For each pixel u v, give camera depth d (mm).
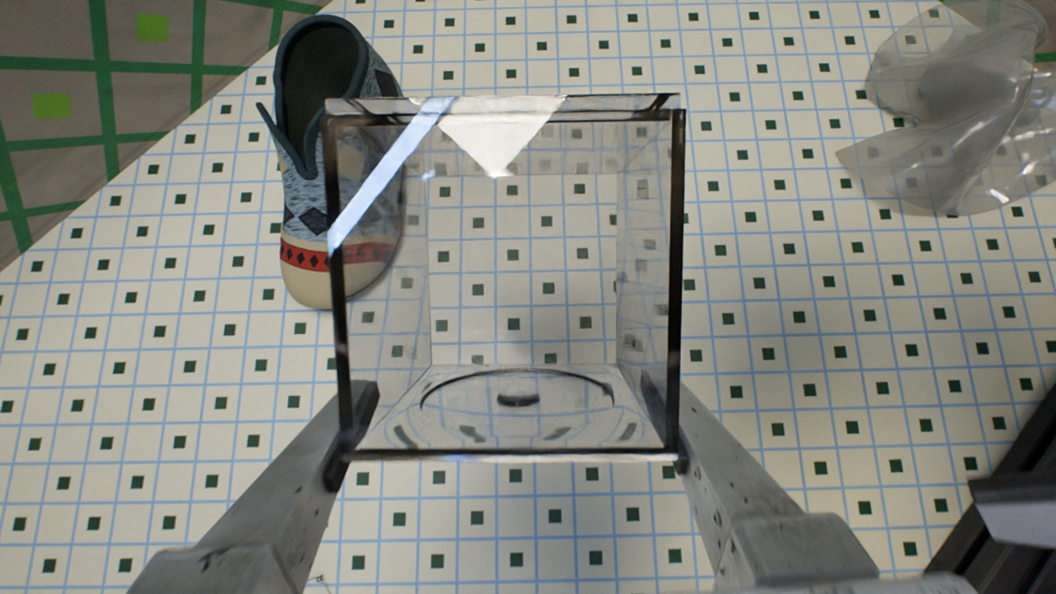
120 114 347
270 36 394
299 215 311
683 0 411
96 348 347
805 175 374
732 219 366
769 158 377
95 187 371
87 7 289
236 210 370
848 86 392
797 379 339
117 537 318
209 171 378
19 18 268
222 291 356
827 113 386
